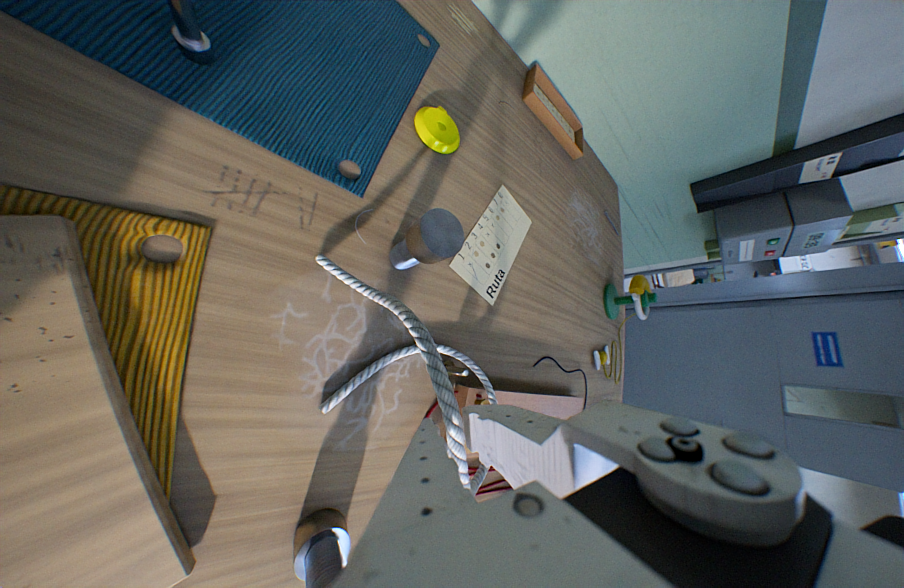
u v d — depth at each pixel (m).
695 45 0.291
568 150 0.405
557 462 0.050
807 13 0.232
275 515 0.117
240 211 0.123
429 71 0.224
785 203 0.469
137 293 0.092
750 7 0.241
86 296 0.079
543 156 0.352
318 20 0.154
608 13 0.280
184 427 0.099
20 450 0.064
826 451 0.926
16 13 0.072
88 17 0.084
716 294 1.501
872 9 0.214
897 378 0.823
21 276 0.068
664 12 0.266
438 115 0.210
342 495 0.141
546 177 0.349
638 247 0.903
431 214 0.134
